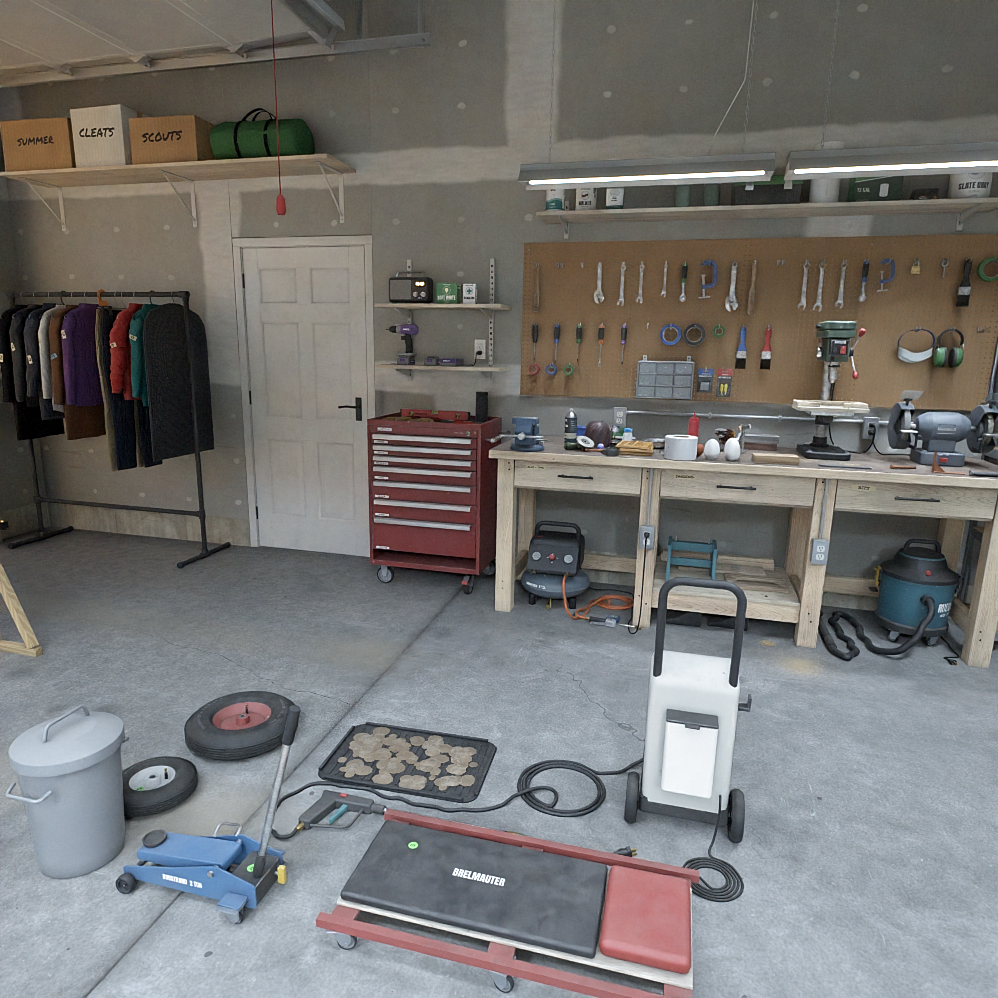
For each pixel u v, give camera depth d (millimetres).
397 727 2620
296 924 1745
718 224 3727
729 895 1854
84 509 5253
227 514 4929
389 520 4031
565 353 4055
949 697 2956
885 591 3499
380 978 1601
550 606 3771
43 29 3464
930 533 3772
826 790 2316
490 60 3852
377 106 4065
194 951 1663
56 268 4873
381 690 2928
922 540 3449
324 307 4429
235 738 2396
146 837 1883
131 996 1547
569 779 2349
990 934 1753
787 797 2276
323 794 2195
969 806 2247
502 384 4216
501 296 4107
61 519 5331
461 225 4082
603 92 3738
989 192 3216
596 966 1543
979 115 3335
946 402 3600
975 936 1746
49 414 4568
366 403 4492
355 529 4705
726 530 4050
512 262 4050
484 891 1706
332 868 1933
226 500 4907
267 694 2689
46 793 1777
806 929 1758
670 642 3457
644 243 3819
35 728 1909
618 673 3119
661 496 3484
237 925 1739
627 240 3862
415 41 3463
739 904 1834
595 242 3884
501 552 3746
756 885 1900
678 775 1982
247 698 2666
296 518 4808
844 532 3885
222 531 4968
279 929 1730
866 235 3559
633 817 2081
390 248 4221
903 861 1999
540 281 4006
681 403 3968
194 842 1867
